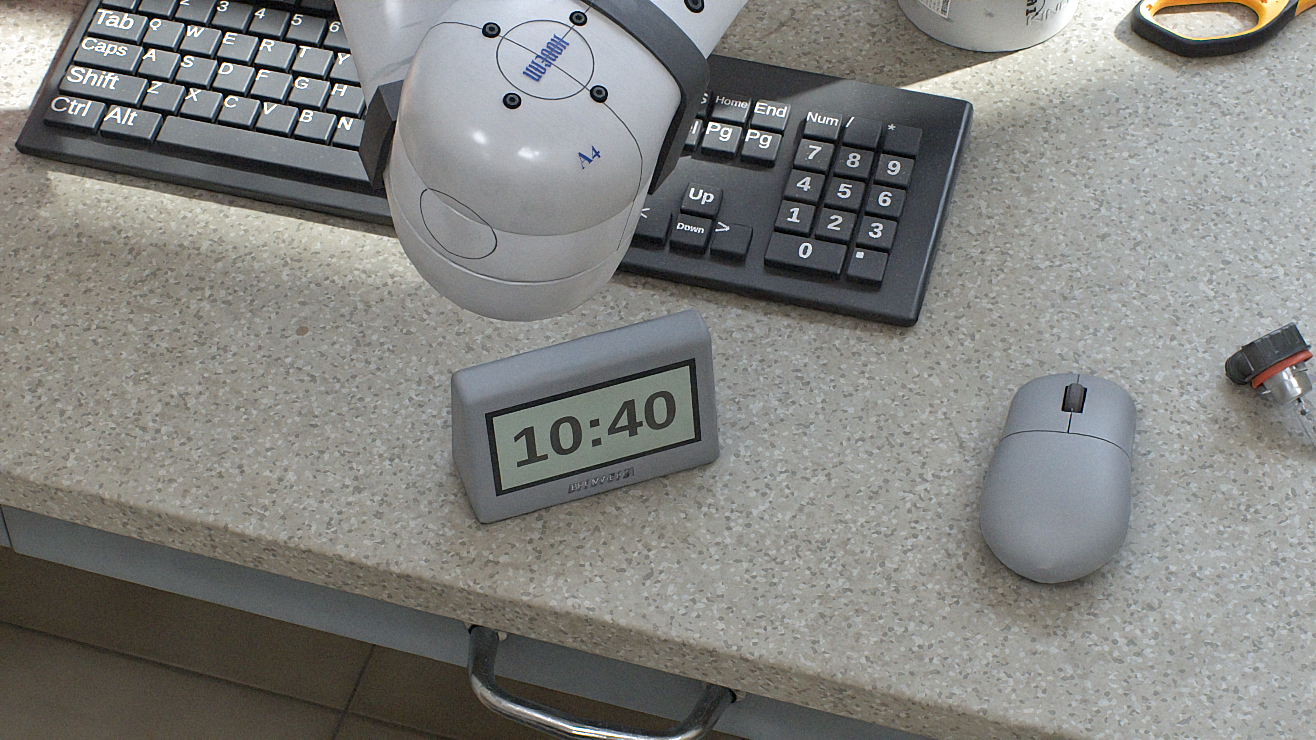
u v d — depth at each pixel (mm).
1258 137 1426
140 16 1452
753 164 1396
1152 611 1249
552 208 1011
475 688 1308
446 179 1012
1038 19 1452
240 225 1391
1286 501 1286
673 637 1242
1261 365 1299
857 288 1352
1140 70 1455
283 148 1400
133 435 1311
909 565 1265
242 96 1424
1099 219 1392
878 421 1315
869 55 1462
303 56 1434
